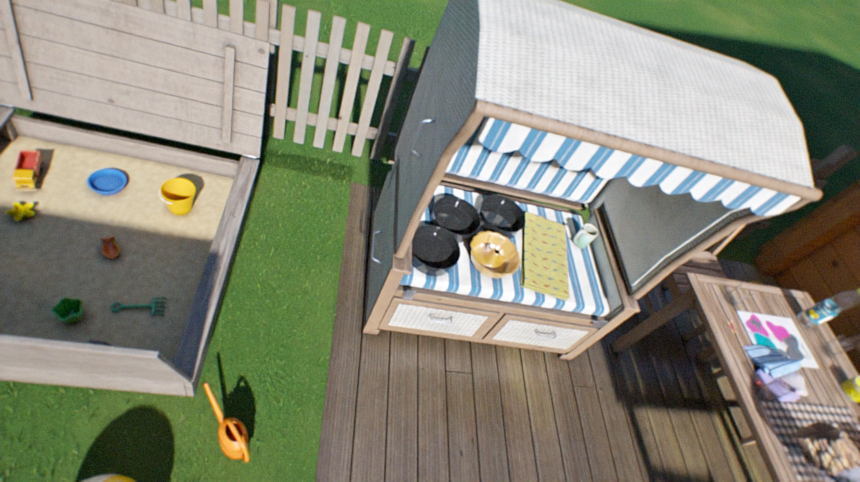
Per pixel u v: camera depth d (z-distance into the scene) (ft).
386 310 7.332
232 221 7.441
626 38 5.112
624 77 4.725
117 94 7.447
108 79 7.293
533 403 8.088
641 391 8.928
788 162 5.062
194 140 8.030
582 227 8.126
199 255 7.411
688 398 9.164
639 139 4.537
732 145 4.888
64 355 4.271
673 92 4.866
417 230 7.184
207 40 7.050
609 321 7.660
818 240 11.236
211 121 7.843
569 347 8.409
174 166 8.269
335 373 7.365
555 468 7.524
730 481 8.349
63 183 7.433
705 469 8.336
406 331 7.940
